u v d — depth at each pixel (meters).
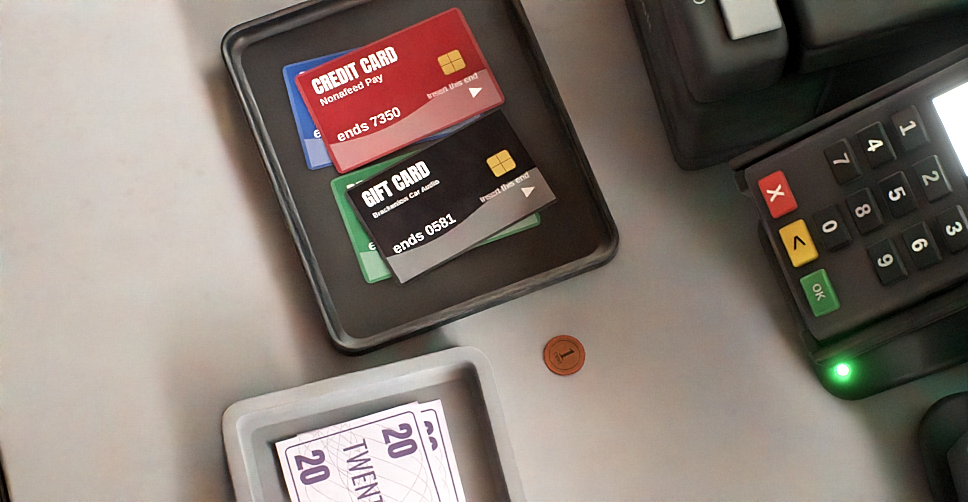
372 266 1.021
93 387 1.011
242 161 1.042
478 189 1.030
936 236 0.884
